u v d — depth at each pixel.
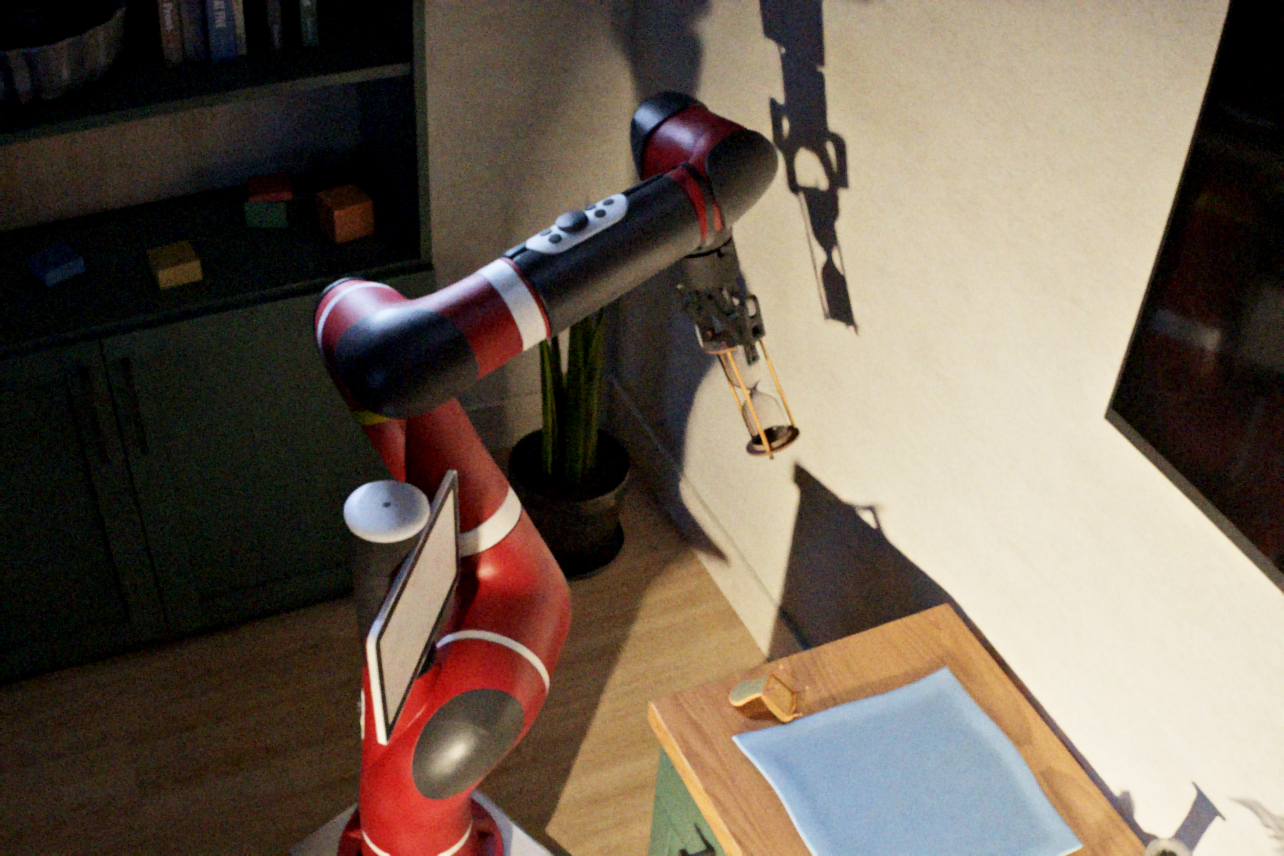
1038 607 1.671
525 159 2.437
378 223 2.115
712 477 2.502
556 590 1.587
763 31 1.956
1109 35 1.323
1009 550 1.702
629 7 2.331
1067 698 1.653
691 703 1.679
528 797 2.171
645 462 2.754
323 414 2.129
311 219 2.116
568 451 2.420
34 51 1.630
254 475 2.143
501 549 1.547
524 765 2.220
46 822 2.055
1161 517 1.425
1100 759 1.614
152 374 1.949
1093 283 1.443
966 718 1.675
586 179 2.520
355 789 2.160
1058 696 1.670
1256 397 1.169
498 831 1.733
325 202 2.042
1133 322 1.398
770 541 2.340
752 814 1.556
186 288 1.954
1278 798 1.334
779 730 1.646
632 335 2.698
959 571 1.820
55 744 2.175
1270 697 1.321
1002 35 1.477
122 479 2.028
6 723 2.197
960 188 1.621
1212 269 1.184
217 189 2.175
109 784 2.124
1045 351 1.547
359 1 2.011
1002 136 1.524
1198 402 1.240
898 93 1.689
